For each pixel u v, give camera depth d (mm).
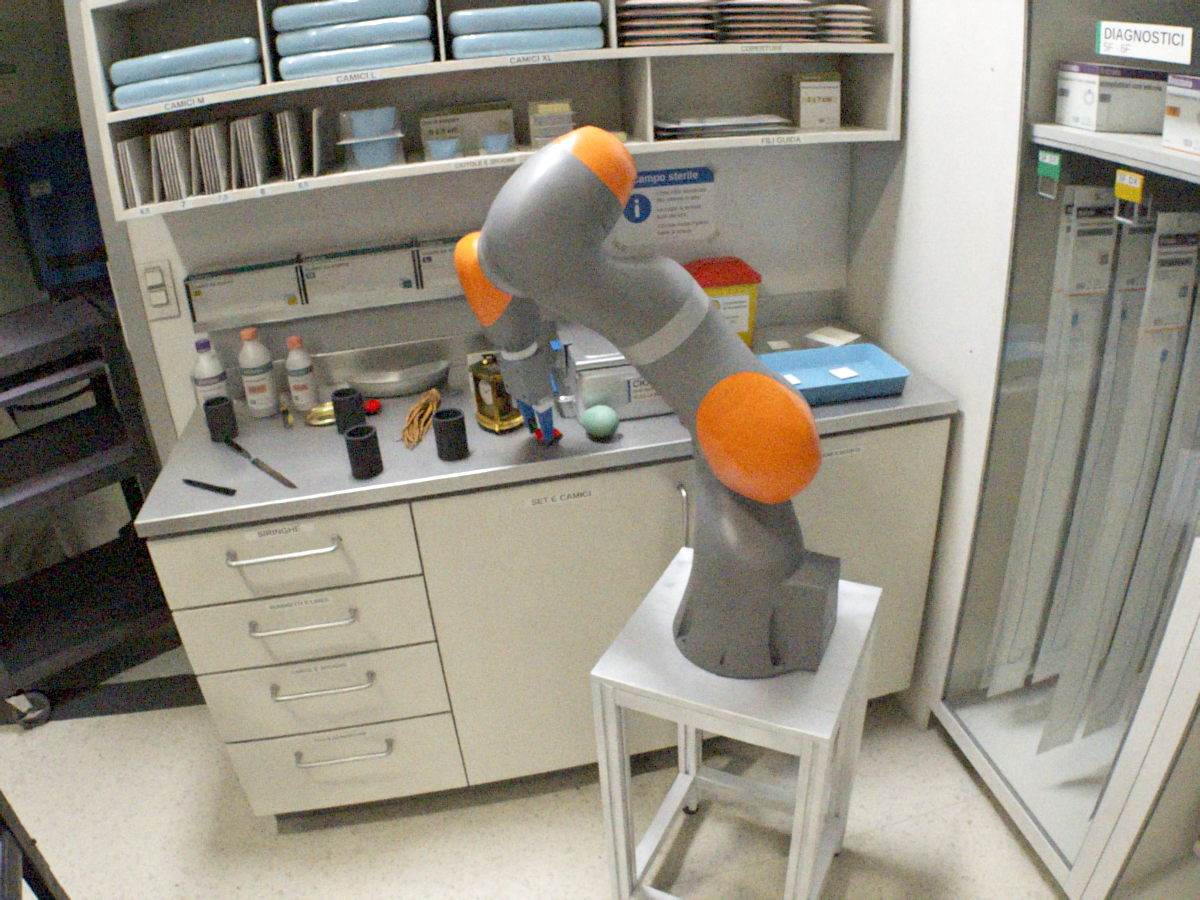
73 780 1949
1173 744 1165
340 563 1531
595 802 1918
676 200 1952
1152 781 1214
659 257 1077
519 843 1816
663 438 1586
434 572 1584
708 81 1840
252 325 1846
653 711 1275
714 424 1090
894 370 1756
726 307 1928
